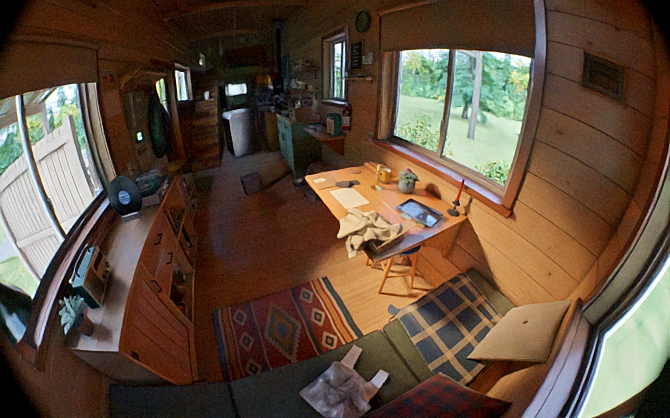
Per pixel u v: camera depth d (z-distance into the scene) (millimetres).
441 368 654
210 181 3246
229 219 2367
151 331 627
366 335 855
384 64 1510
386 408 489
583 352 194
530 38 478
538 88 564
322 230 2241
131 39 993
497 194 1016
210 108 4212
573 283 521
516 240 864
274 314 1375
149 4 1080
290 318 1356
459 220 1140
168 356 657
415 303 983
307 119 2927
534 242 758
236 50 4605
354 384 606
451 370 635
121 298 523
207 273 1645
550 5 295
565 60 384
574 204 531
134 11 846
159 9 1369
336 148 2507
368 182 1549
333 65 2518
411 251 1347
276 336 1222
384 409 488
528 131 687
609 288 214
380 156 1917
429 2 854
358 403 536
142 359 451
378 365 713
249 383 614
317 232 2211
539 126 634
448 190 1286
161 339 677
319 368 707
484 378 597
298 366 714
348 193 1406
